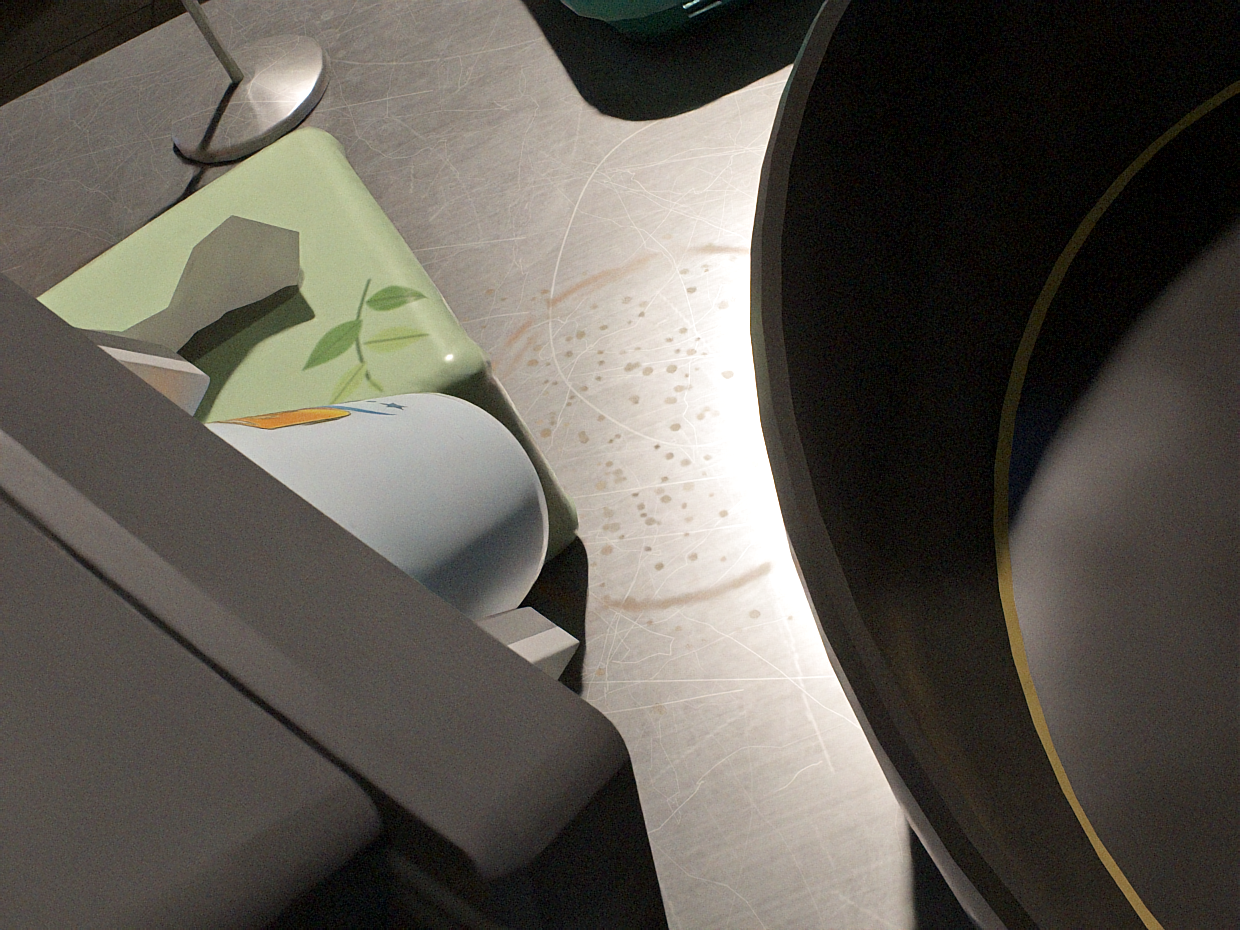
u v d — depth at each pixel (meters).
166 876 0.058
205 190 0.295
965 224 0.272
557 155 0.365
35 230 0.427
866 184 0.243
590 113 0.372
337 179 0.282
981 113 0.273
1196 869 0.209
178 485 0.089
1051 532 0.252
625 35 0.378
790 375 0.187
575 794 0.083
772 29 0.370
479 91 0.393
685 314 0.319
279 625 0.080
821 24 0.224
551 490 0.272
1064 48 0.284
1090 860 0.212
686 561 0.280
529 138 0.373
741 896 0.236
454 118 0.389
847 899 0.230
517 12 0.410
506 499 0.178
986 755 0.213
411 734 0.077
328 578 0.090
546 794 0.080
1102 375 0.268
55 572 0.075
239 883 0.061
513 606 0.185
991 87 0.274
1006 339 0.275
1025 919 0.134
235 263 0.261
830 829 0.239
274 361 0.255
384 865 0.073
